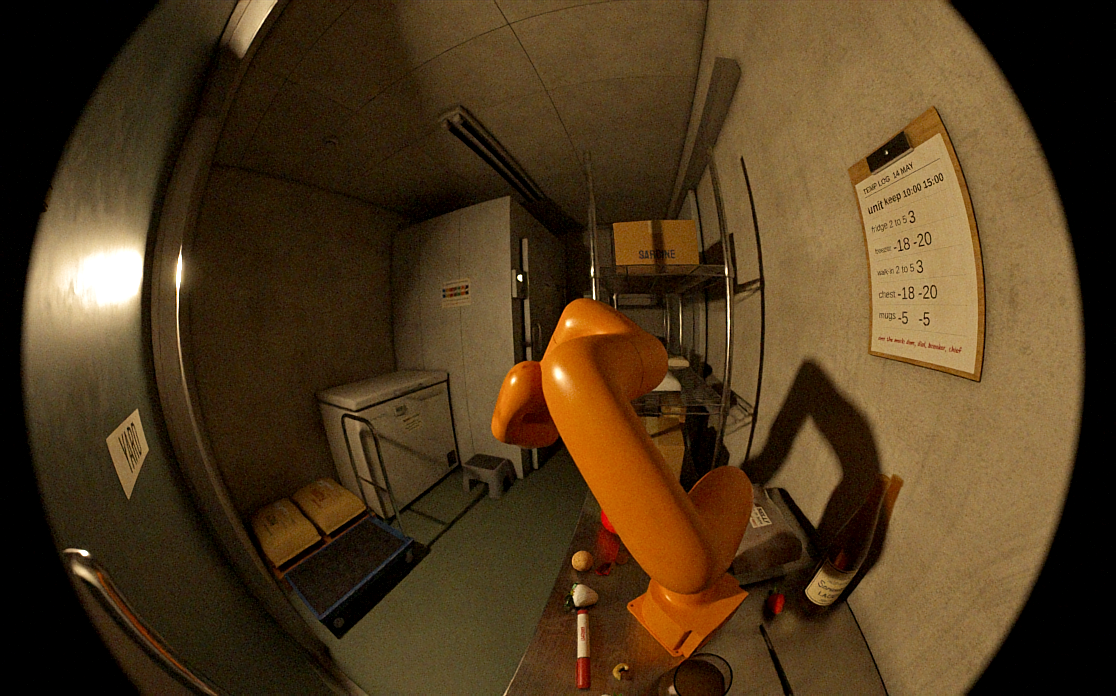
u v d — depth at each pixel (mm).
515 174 1677
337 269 1600
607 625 268
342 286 1669
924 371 115
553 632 262
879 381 211
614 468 186
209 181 420
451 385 2101
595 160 1608
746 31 218
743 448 802
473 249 1868
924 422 106
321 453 1456
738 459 833
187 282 408
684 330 1880
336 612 528
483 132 1177
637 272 876
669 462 837
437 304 2035
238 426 840
